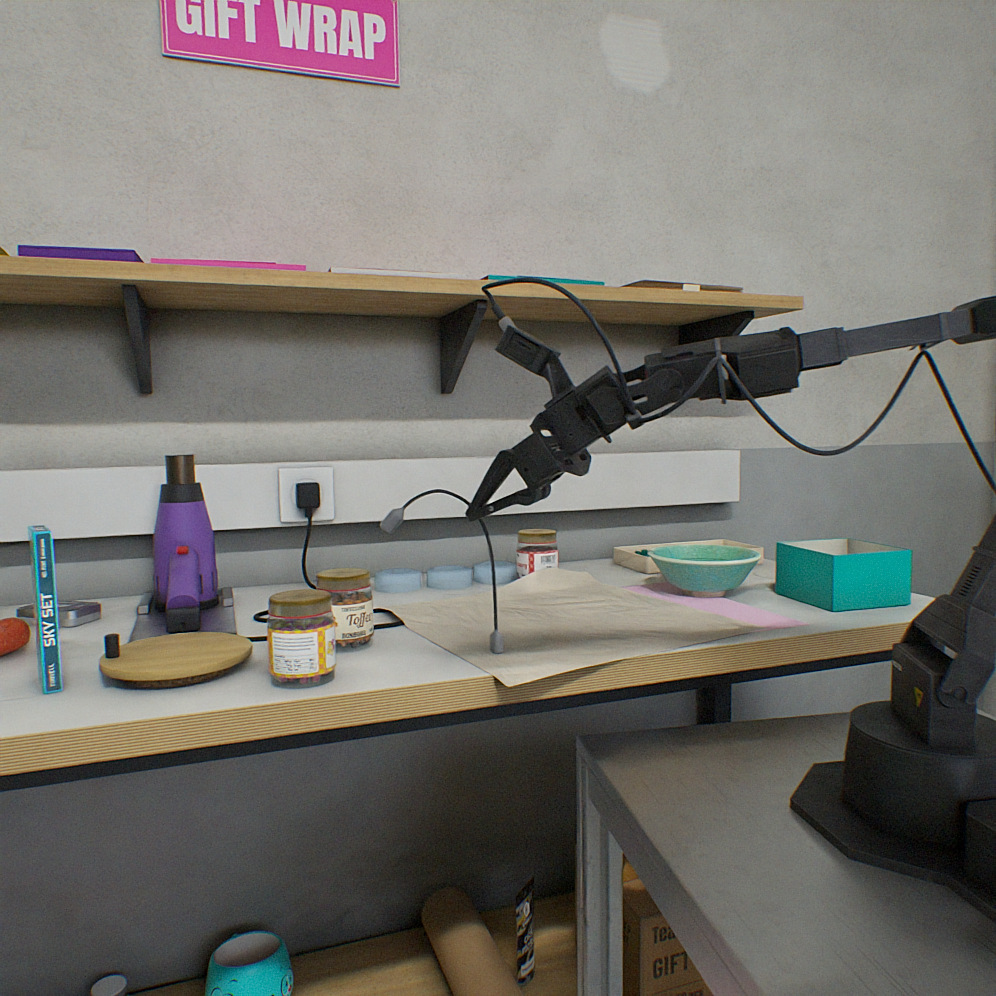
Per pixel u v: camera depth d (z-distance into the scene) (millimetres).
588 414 669
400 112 1299
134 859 1252
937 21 1660
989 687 1852
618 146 1436
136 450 1205
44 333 1151
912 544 1753
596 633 948
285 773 1322
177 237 1201
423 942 1356
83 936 1235
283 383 1270
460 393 1372
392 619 1039
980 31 1701
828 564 1041
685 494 1480
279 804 1323
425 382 1349
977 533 1818
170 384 1214
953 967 486
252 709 720
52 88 1130
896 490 1725
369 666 835
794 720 892
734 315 1342
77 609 1031
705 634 936
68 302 1125
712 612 1049
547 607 1088
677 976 1157
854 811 663
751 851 621
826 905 550
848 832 630
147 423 1207
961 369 1761
